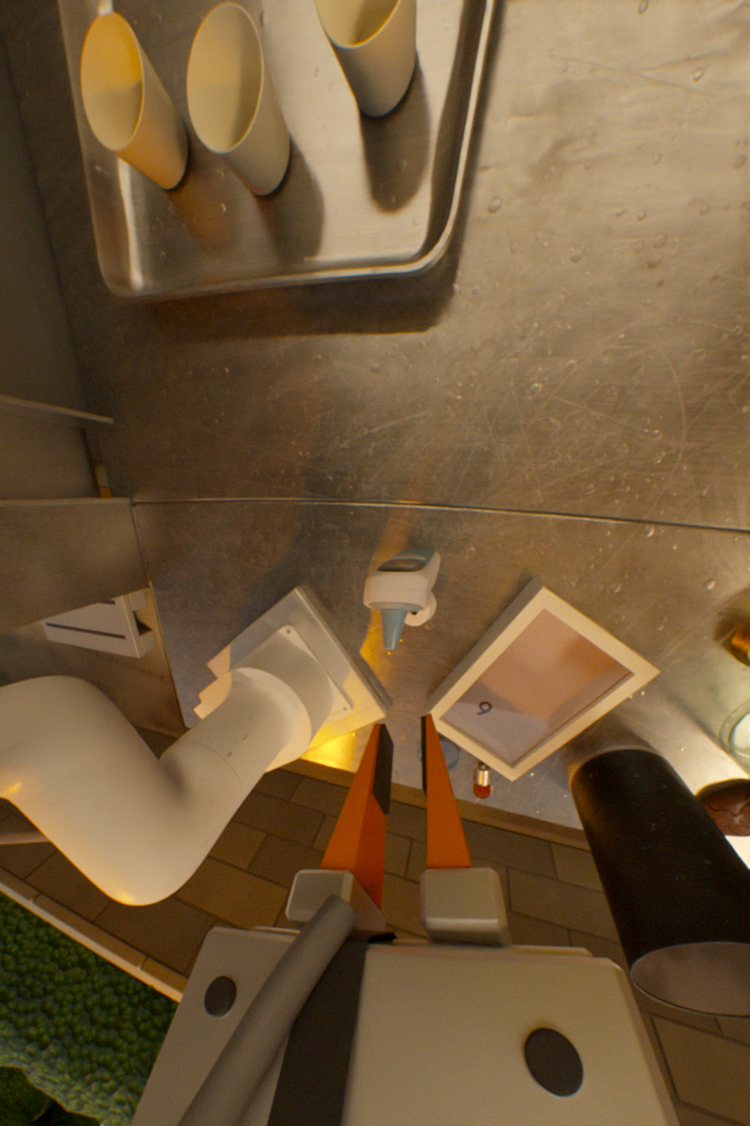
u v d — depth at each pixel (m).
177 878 0.215
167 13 0.175
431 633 0.340
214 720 0.292
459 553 0.293
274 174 0.194
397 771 0.451
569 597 0.279
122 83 0.182
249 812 1.715
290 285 0.216
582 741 0.340
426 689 0.375
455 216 0.172
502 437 0.240
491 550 0.283
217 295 0.251
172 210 0.229
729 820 0.305
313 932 0.053
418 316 0.220
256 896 1.342
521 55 0.148
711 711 0.281
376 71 0.149
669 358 0.188
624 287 0.180
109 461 0.362
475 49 0.140
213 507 0.350
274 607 0.372
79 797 0.175
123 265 0.252
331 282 0.225
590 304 0.189
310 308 0.237
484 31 0.134
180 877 0.217
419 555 0.236
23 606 0.299
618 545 0.248
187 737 0.273
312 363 0.256
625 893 0.233
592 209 0.168
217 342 0.269
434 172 0.180
